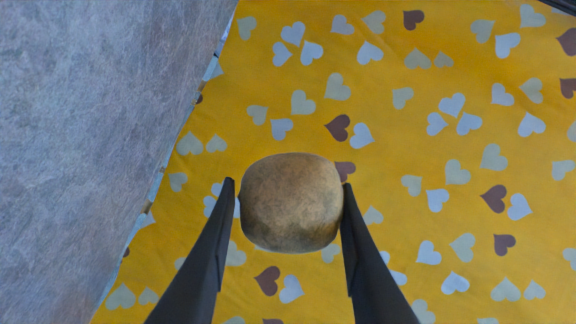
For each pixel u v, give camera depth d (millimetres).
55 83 300
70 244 434
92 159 400
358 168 609
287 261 623
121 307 615
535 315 591
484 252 595
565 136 586
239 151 610
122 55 369
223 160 608
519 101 596
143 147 506
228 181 181
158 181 3045
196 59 546
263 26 607
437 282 601
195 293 126
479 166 609
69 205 396
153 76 447
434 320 609
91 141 383
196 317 120
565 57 603
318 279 621
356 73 606
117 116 409
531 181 605
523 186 606
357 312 142
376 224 598
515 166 605
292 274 623
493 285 591
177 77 511
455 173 613
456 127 606
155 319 117
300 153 180
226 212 164
